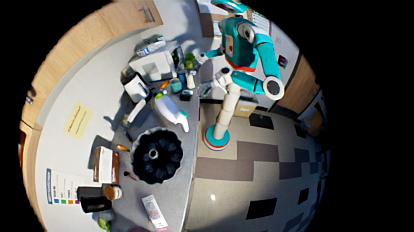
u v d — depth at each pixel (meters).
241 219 0.842
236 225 0.827
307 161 0.558
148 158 0.484
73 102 0.276
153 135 0.476
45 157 0.133
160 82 0.709
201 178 1.213
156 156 0.375
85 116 0.379
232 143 1.258
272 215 0.648
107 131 0.573
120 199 0.445
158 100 0.437
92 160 0.459
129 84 0.481
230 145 1.257
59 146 0.229
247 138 1.214
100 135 0.516
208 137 1.227
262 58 0.116
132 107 0.675
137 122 0.545
